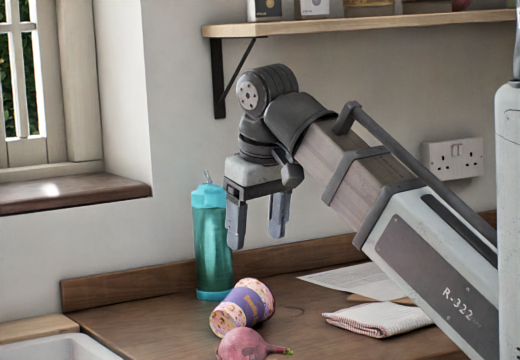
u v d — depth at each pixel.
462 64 2.461
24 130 2.320
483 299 1.234
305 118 1.412
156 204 2.147
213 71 2.168
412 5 2.220
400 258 1.309
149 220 2.144
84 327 1.968
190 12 2.137
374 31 2.342
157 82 2.121
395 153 1.342
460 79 2.463
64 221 2.062
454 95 2.460
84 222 2.081
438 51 2.426
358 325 1.833
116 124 2.271
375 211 1.324
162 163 2.144
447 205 1.333
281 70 1.473
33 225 2.035
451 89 2.454
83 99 2.320
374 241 1.334
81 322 1.992
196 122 2.169
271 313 1.909
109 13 2.233
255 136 1.481
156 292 2.147
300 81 2.270
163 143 2.140
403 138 2.407
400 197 1.305
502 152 0.984
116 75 2.239
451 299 1.265
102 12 2.267
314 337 1.825
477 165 2.468
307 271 2.293
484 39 2.483
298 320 1.931
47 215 2.046
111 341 1.863
